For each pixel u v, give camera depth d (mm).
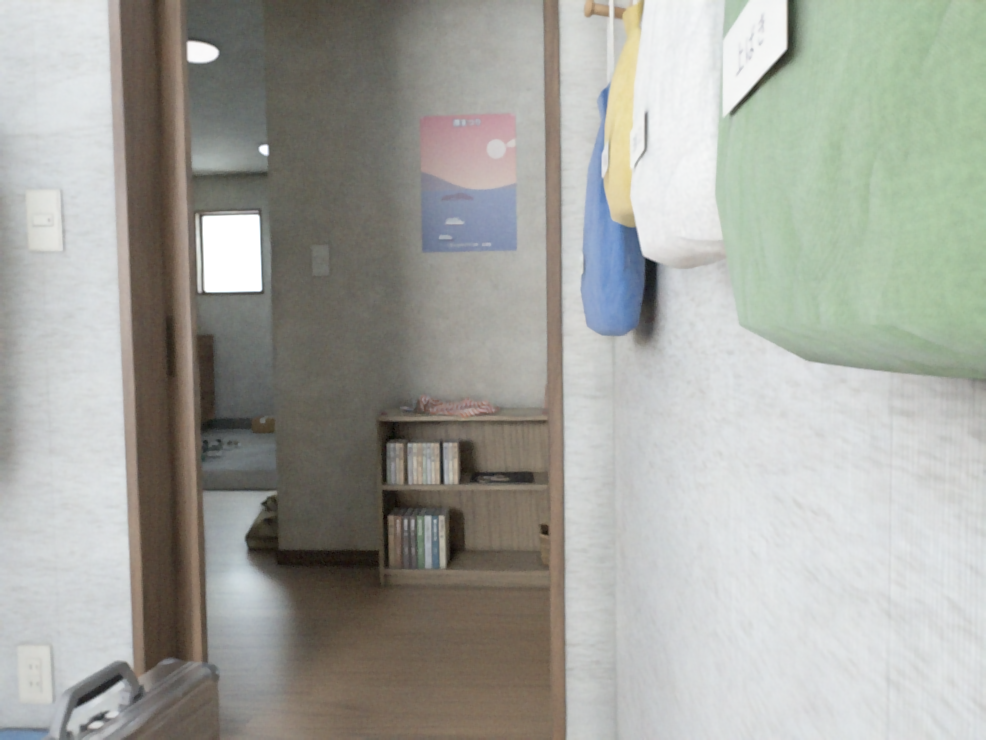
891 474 309
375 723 1781
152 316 1533
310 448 2969
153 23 1551
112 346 1468
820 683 389
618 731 1379
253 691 1948
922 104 141
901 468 300
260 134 5648
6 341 1482
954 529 263
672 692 819
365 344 2934
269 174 2925
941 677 272
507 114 2851
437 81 2865
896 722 307
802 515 413
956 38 132
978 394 248
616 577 1383
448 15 2849
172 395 1604
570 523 1427
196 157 6363
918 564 288
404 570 2703
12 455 1493
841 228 171
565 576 1433
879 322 161
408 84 2872
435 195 2886
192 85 4502
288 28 2891
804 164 184
